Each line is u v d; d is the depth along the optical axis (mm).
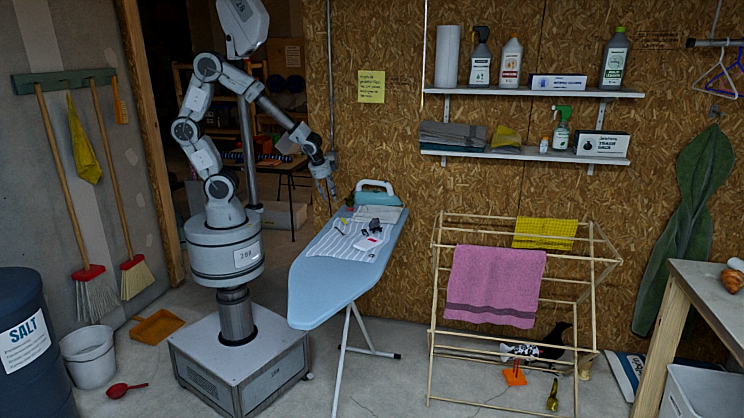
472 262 1852
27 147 2129
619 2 1954
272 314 2398
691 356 2452
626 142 1995
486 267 1829
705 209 2109
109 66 2557
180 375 2254
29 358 1758
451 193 2463
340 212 2312
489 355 2548
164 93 7679
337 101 2438
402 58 2270
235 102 6393
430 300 2744
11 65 2024
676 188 2165
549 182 2307
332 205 2678
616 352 2464
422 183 2484
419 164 2449
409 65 2274
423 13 2169
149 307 3029
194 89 1729
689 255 2167
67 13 2273
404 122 2386
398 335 2726
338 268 1742
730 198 2121
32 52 2113
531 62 2127
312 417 2135
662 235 2166
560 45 2071
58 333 2379
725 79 1957
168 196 3077
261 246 2047
